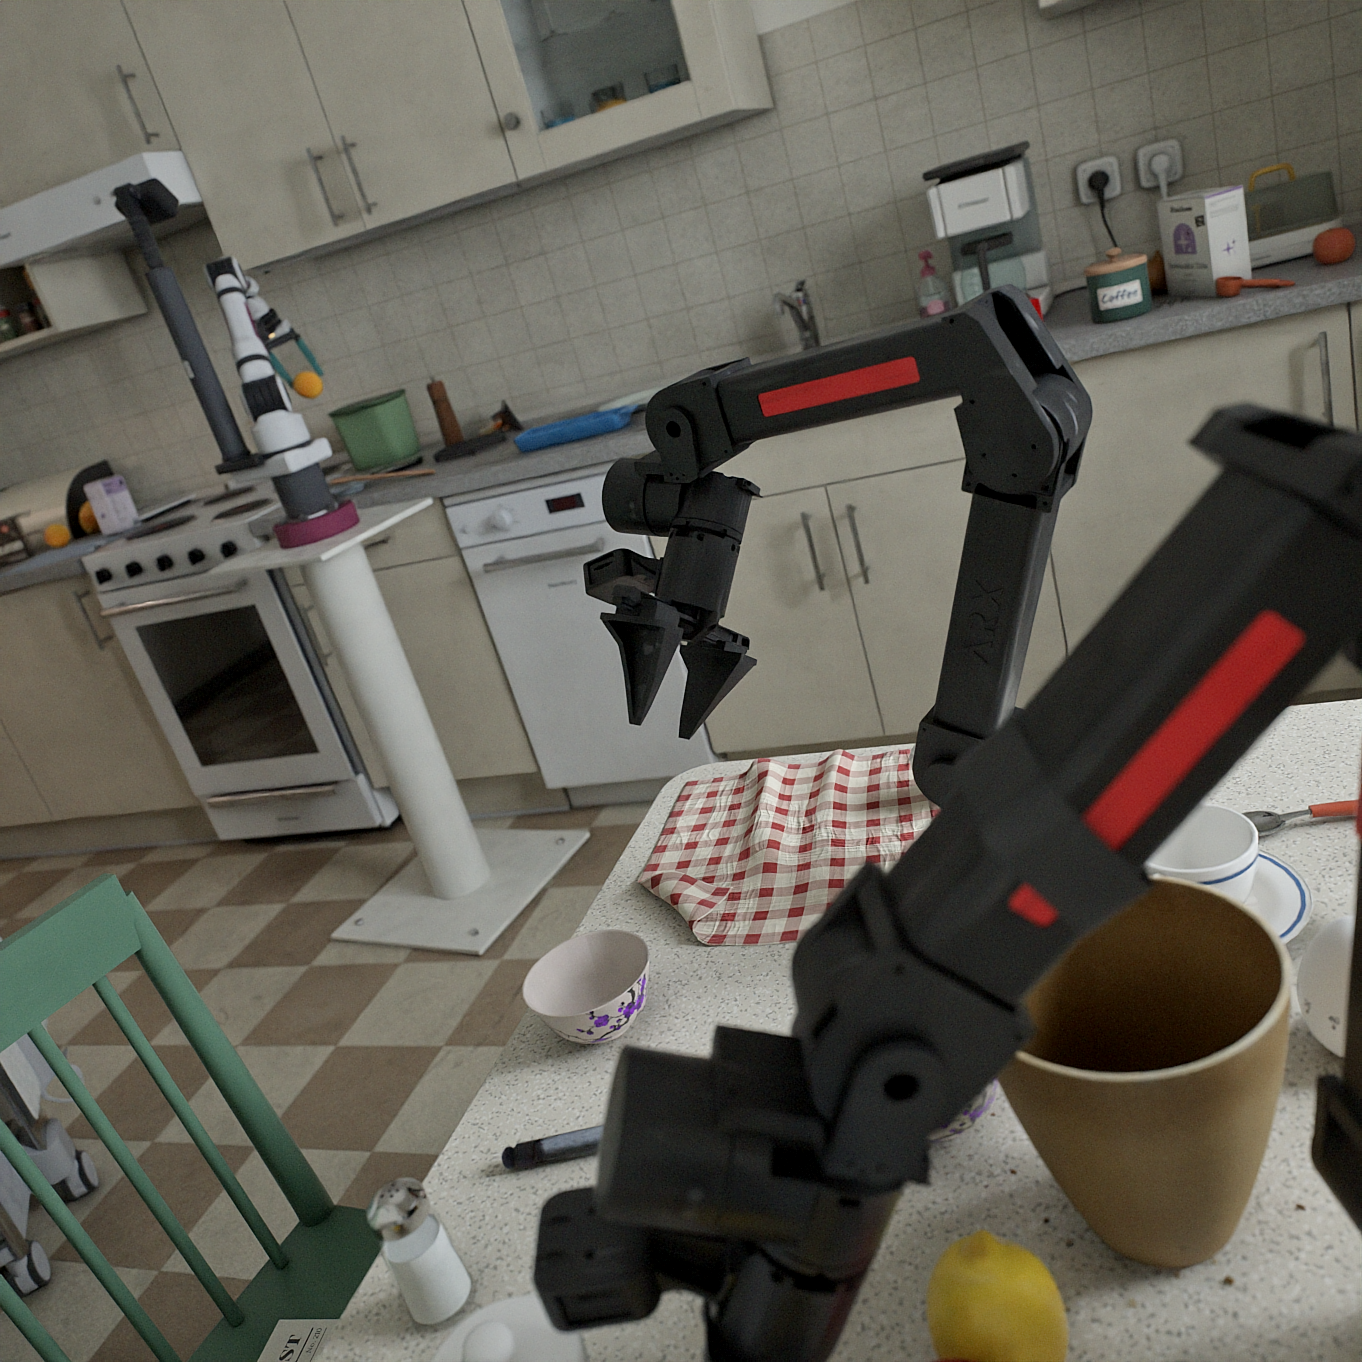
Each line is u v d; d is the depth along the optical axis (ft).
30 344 10.318
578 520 8.077
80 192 8.634
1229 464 1.207
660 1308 2.049
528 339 9.685
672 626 2.718
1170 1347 1.743
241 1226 6.074
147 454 11.407
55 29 8.601
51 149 9.040
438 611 8.827
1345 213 7.587
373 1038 7.312
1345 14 7.151
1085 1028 2.059
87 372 11.204
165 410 11.116
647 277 9.160
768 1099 1.348
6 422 11.777
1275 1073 1.653
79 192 8.636
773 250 8.781
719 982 2.863
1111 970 2.038
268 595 9.115
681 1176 1.328
